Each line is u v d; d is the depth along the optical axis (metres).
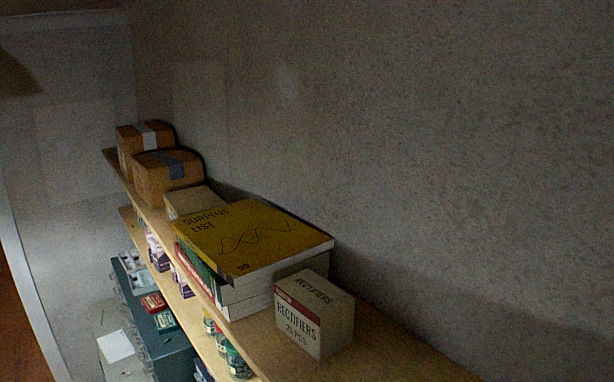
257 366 0.521
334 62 0.612
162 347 1.299
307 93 0.690
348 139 0.626
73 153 1.834
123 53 1.847
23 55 1.545
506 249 0.430
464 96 0.436
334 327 0.527
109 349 1.617
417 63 0.481
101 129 1.893
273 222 0.763
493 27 0.384
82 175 1.894
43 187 1.779
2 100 1.542
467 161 0.453
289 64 0.717
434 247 0.523
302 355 0.544
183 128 1.331
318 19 0.620
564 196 0.361
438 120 0.475
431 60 0.462
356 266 0.678
